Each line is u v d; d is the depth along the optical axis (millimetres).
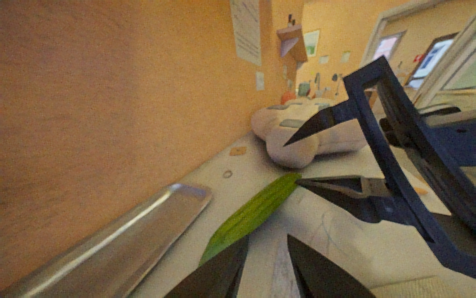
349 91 105
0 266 155
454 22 4566
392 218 97
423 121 76
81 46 161
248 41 451
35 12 148
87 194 175
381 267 140
